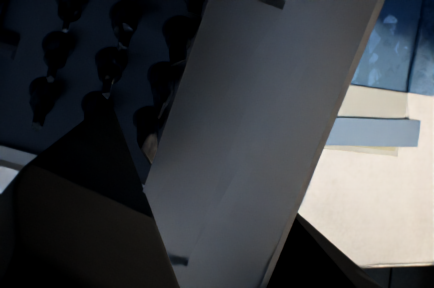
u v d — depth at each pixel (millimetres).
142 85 239
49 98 233
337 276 173
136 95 240
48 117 242
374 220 703
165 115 242
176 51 224
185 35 228
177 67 238
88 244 118
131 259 122
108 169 148
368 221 701
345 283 171
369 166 695
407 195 714
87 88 239
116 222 130
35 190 122
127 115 242
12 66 237
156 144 234
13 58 240
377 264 710
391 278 1947
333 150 680
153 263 126
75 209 125
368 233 702
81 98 240
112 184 143
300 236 184
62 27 218
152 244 131
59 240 113
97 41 235
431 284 1994
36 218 115
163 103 224
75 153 144
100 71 230
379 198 703
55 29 234
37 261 106
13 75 238
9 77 238
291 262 183
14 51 239
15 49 239
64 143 145
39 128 226
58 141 144
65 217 120
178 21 233
